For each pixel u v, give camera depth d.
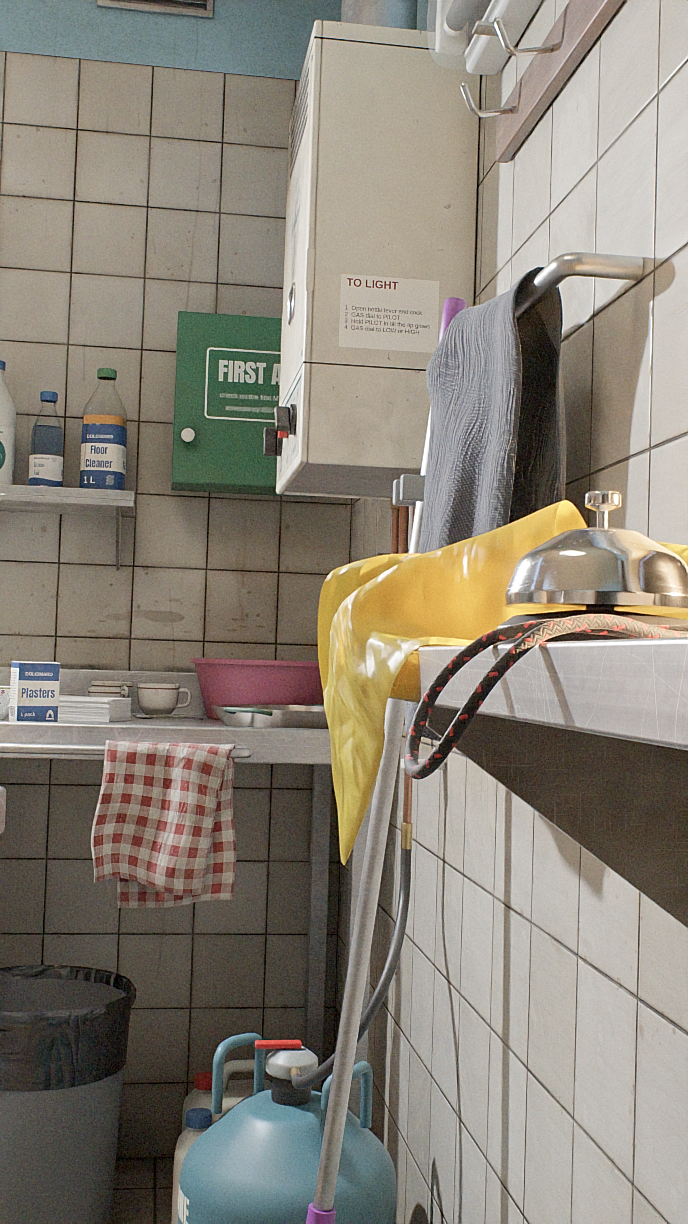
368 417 1.666
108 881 2.622
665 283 1.048
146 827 1.974
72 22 2.676
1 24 2.654
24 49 2.659
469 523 1.238
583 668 0.391
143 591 2.654
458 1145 1.613
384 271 1.676
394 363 1.674
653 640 0.338
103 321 2.662
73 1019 2.033
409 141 1.688
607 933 1.123
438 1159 1.716
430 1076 1.783
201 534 2.676
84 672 2.611
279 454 1.899
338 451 1.659
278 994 2.664
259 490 2.623
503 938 1.447
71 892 2.611
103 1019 2.073
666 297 1.045
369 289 1.672
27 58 2.659
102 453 2.516
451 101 1.698
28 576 2.621
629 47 1.154
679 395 1.011
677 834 0.815
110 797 1.959
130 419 2.663
